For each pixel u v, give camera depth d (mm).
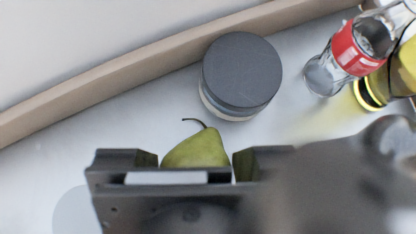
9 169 269
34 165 272
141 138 285
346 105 307
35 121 250
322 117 302
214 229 110
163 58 256
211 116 294
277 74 243
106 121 287
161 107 293
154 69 271
